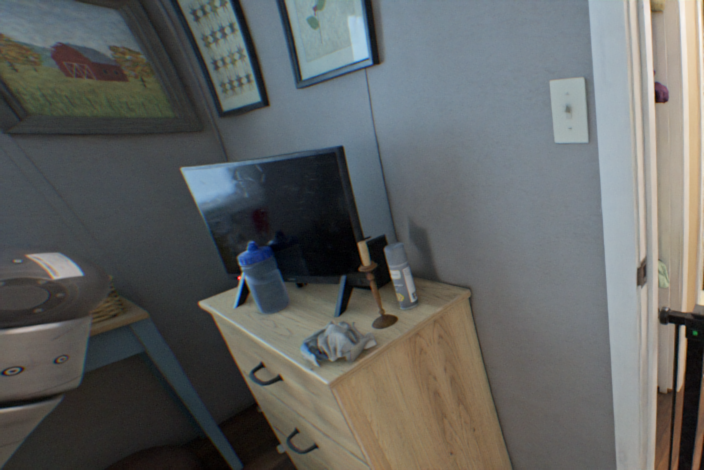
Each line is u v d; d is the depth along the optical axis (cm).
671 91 122.7
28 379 30.3
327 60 91.4
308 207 81.2
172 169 130.2
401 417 78.3
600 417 92.1
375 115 90.5
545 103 69.3
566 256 79.2
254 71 107.9
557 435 102.4
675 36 115.6
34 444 112.7
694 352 82.7
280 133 116.1
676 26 114.3
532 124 72.0
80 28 111.2
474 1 67.8
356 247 83.0
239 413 155.4
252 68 107.8
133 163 121.7
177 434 138.1
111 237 119.2
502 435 113.4
